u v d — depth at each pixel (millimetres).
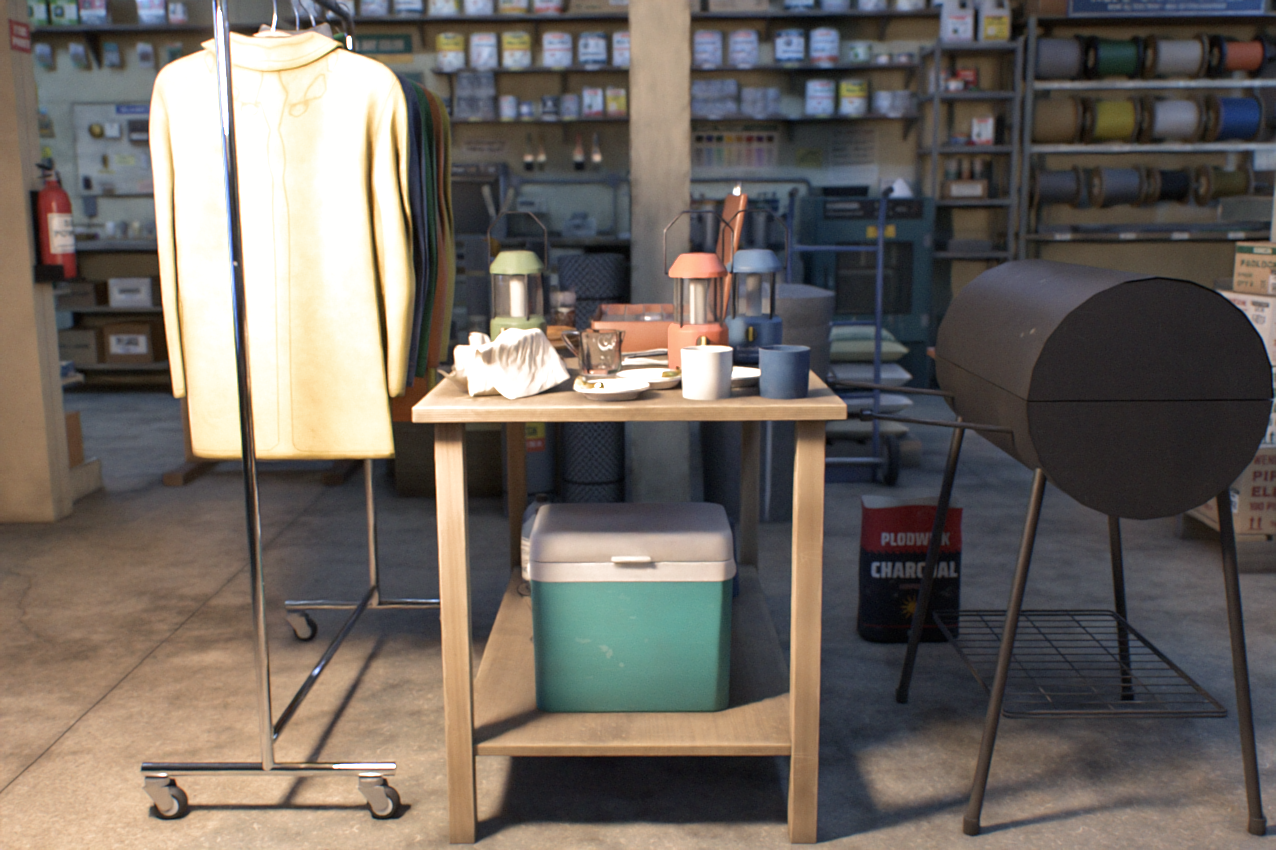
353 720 2715
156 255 7759
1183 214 7623
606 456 4361
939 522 2686
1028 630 3242
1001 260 7632
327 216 2345
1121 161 7572
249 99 2327
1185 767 2456
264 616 2215
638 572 2239
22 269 4277
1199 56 7137
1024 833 2206
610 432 4355
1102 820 2250
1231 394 2034
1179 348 2022
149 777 2275
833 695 2828
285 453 2440
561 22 7428
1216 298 2007
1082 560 3863
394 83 2322
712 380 2062
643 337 2693
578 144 7539
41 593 3626
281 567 3865
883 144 7563
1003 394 2174
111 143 7603
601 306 3137
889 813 2282
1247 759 2176
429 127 2635
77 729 2681
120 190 7657
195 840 2207
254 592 2201
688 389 2081
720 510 2398
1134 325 2016
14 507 4429
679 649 2269
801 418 2011
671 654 2271
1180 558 3875
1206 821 2243
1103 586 3603
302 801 2348
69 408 6949
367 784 2253
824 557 3921
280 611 3447
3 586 3697
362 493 4844
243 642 3205
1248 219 4586
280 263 2402
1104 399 2039
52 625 3348
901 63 7285
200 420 2420
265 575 3783
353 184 2332
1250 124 7182
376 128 2342
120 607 3493
